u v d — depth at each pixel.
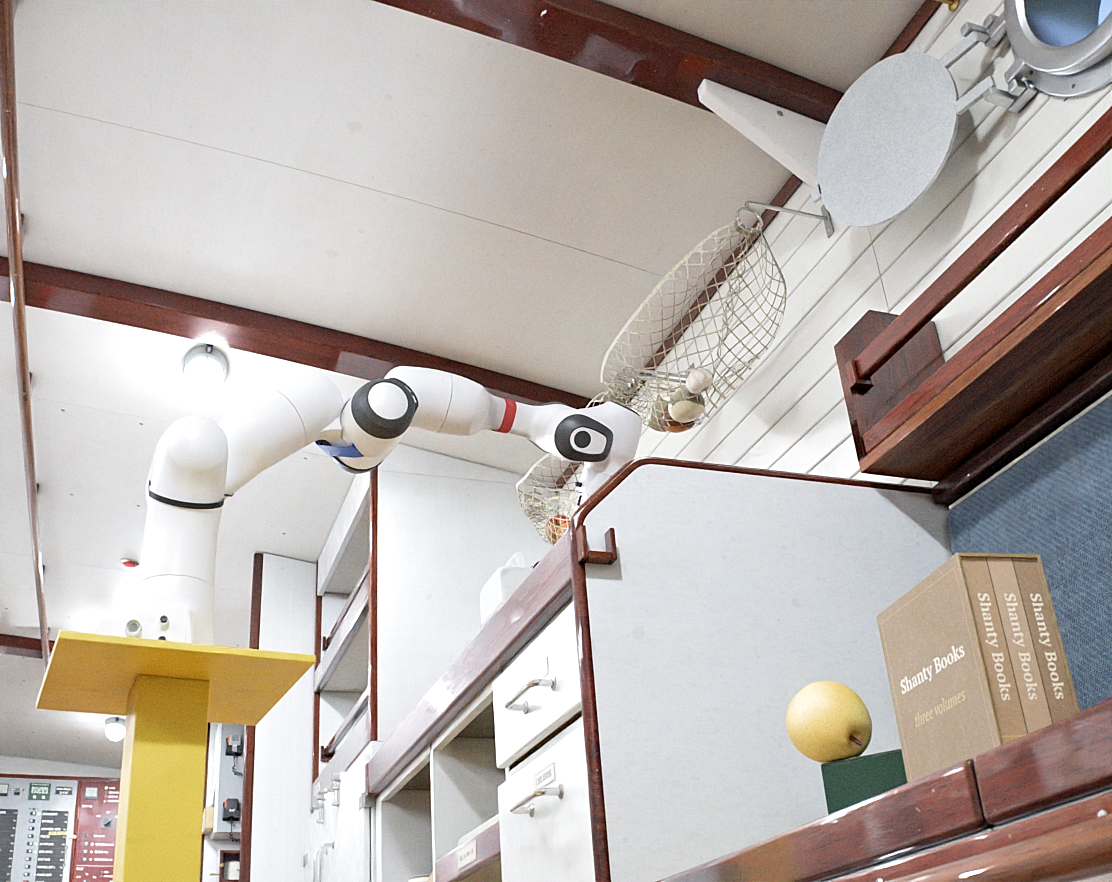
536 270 2.704
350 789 3.073
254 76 2.240
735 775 1.407
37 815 6.520
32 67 2.217
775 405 2.351
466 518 3.377
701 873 1.068
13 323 2.832
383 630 3.129
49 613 4.736
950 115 1.771
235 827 5.404
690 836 1.350
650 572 1.502
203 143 2.401
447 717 2.295
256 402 1.888
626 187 2.448
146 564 1.705
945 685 0.937
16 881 6.317
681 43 2.071
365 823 2.880
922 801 0.786
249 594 4.472
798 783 1.432
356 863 2.909
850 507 1.670
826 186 1.979
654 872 1.314
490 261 2.689
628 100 2.244
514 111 2.291
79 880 6.438
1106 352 1.438
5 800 6.495
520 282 2.746
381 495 3.317
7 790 6.512
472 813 2.404
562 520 2.894
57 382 3.208
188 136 2.384
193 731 1.601
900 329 1.652
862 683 1.535
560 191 2.475
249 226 2.626
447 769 2.430
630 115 2.277
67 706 1.717
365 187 2.502
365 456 1.983
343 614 3.751
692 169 2.386
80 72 2.231
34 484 3.578
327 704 3.921
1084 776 0.652
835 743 1.160
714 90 2.105
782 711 1.472
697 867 1.079
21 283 2.695
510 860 1.837
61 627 4.875
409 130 2.351
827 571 1.602
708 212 2.489
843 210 1.931
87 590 4.512
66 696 1.673
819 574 1.594
